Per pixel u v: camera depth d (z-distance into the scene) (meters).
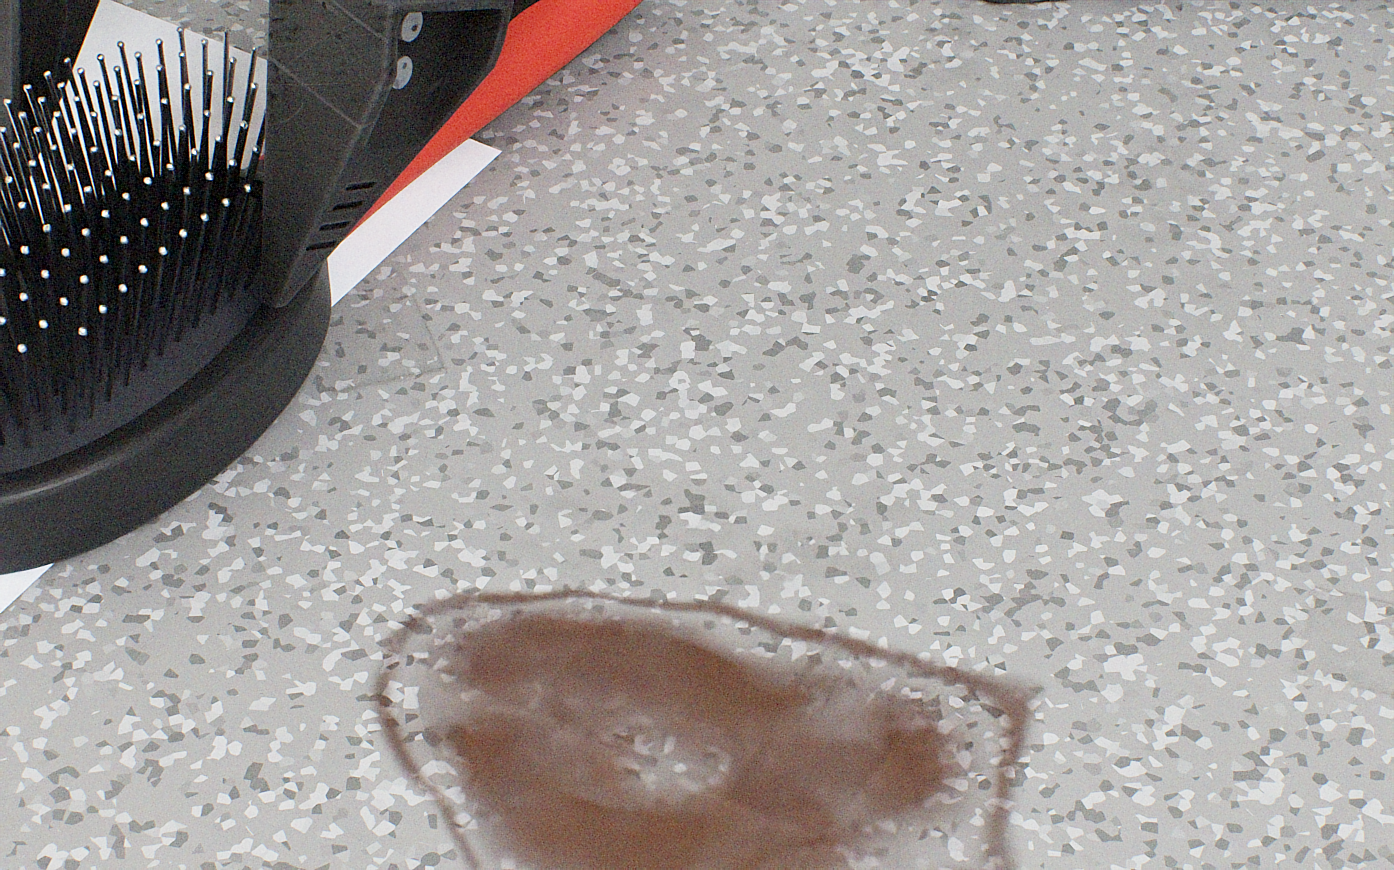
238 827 0.531
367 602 0.568
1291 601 0.566
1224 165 0.654
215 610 0.566
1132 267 0.631
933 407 0.603
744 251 0.636
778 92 0.673
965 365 0.611
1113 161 0.655
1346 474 0.589
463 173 0.653
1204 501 0.584
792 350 0.614
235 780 0.538
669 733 0.545
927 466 0.591
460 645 0.560
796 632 0.561
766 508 0.584
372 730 0.546
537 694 0.551
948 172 0.653
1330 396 0.604
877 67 0.679
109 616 0.566
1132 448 0.594
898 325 0.619
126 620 0.565
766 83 0.675
